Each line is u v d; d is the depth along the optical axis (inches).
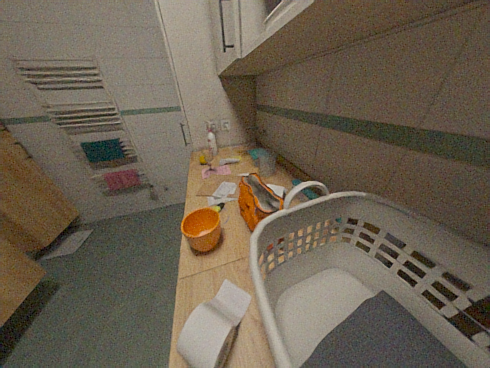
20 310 42.61
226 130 50.59
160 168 69.37
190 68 39.79
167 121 61.01
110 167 63.00
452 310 9.98
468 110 10.66
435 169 12.77
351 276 14.97
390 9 10.00
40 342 36.70
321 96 23.00
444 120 11.80
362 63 16.67
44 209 52.36
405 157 14.56
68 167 58.62
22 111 47.74
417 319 11.52
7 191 43.90
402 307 12.08
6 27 39.55
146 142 62.45
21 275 35.13
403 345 10.29
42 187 53.04
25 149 48.80
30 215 48.17
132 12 44.61
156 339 36.16
